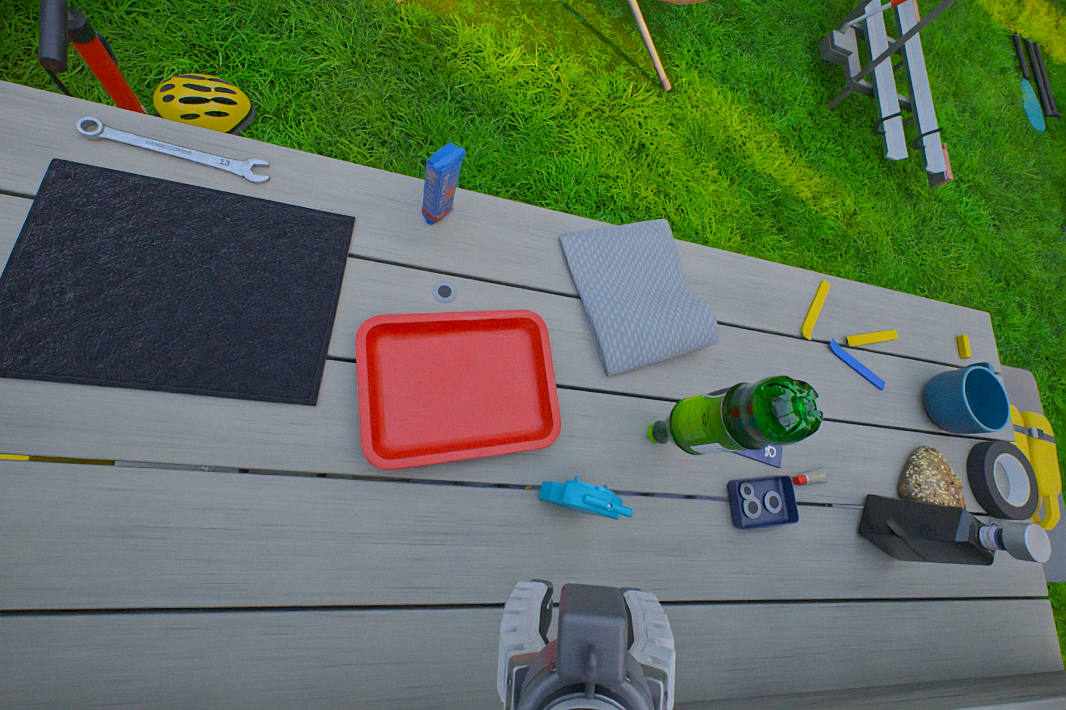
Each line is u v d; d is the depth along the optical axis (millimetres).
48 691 377
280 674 425
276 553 446
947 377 732
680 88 1981
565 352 590
